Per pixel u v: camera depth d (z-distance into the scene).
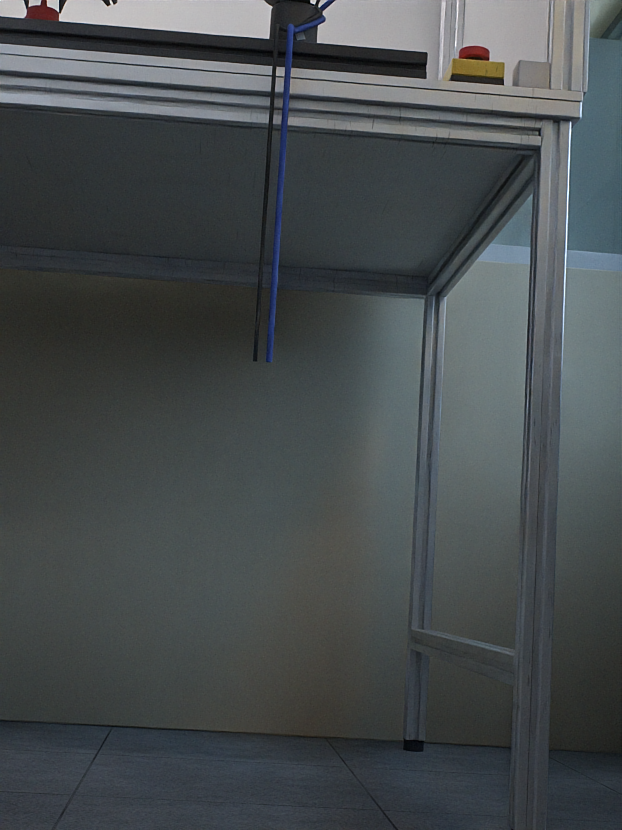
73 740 2.259
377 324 2.632
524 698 1.547
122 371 2.581
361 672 2.543
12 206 2.191
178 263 2.478
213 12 2.593
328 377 2.611
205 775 1.952
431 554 2.439
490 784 2.038
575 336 2.659
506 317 2.653
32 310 2.583
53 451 2.552
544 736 1.543
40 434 2.554
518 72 1.638
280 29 1.623
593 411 2.642
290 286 2.493
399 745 2.473
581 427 2.636
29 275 2.592
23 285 2.588
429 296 2.501
